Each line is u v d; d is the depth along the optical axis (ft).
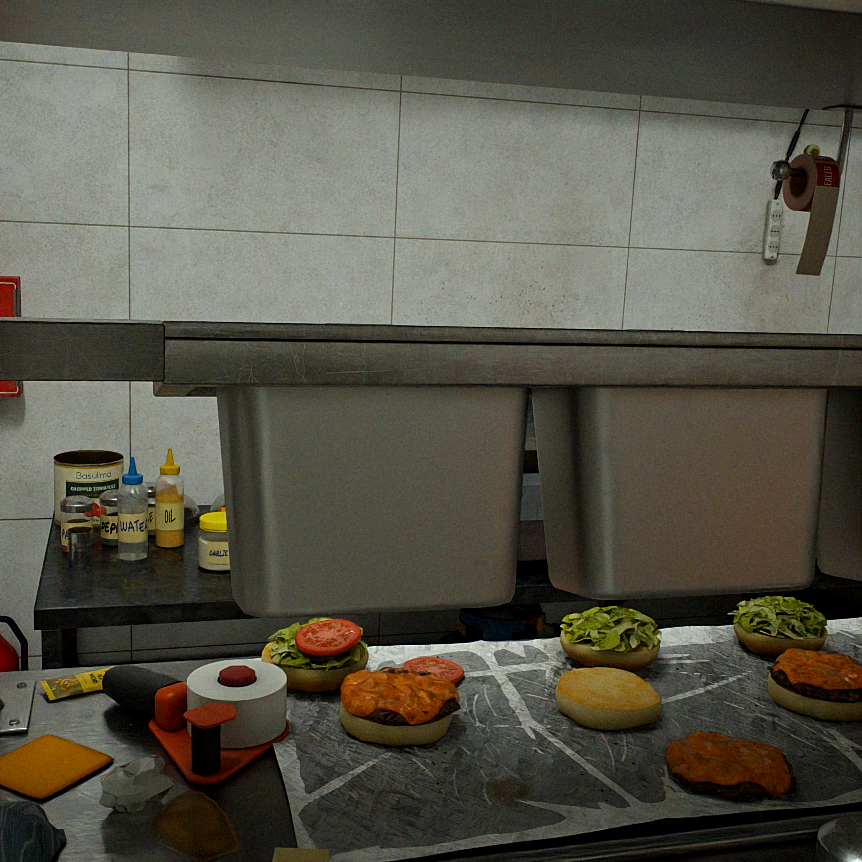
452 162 9.024
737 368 2.718
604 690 3.759
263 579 2.555
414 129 8.886
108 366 2.299
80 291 8.442
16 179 8.163
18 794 3.085
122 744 3.401
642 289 9.709
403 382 2.485
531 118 9.130
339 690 3.851
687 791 3.263
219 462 8.997
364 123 8.769
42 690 3.749
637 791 3.252
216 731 3.180
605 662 4.038
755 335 2.733
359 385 2.474
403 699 3.488
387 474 2.612
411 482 2.629
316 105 8.641
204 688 3.394
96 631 9.000
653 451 2.800
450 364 2.515
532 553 7.598
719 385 2.708
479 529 2.683
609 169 9.403
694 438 2.830
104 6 2.292
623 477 2.781
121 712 3.614
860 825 2.446
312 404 2.554
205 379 2.364
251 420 2.530
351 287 9.004
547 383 2.581
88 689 3.742
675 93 3.291
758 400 2.876
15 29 2.658
